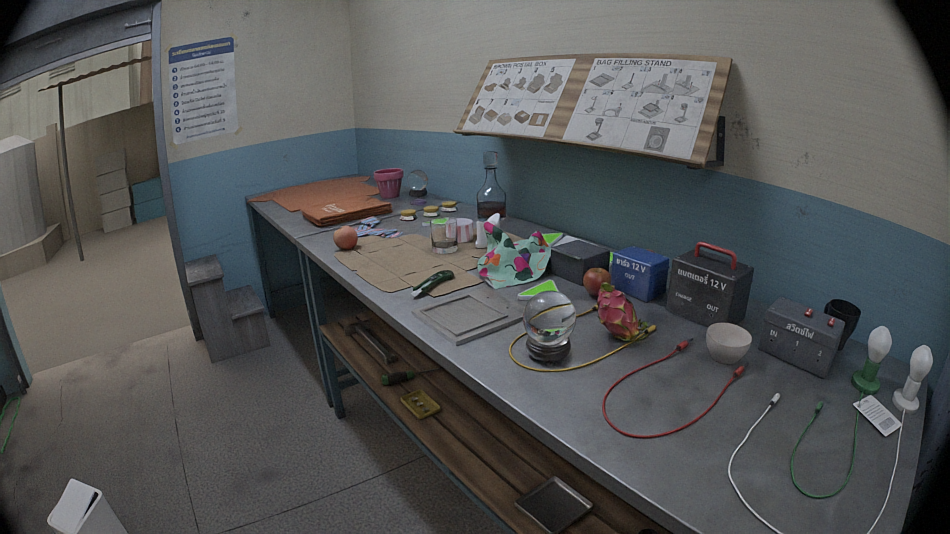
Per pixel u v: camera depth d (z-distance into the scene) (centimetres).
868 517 38.6
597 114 122.6
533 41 150.5
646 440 64.9
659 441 64.3
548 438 69.4
